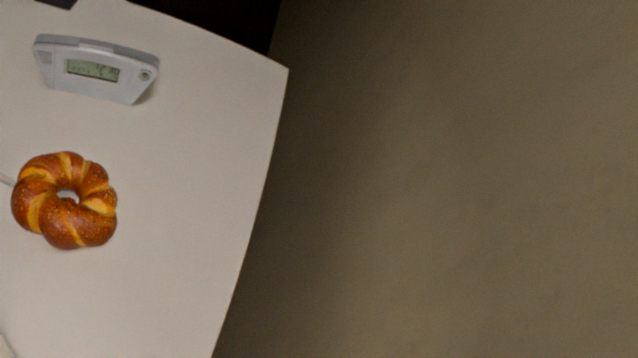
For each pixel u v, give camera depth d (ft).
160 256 1.317
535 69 0.485
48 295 1.277
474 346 0.557
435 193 0.831
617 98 0.285
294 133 2.412
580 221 0.357
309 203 1.762
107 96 1.482
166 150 1.440
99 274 1.298
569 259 0.371
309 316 1.352
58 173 1.286
